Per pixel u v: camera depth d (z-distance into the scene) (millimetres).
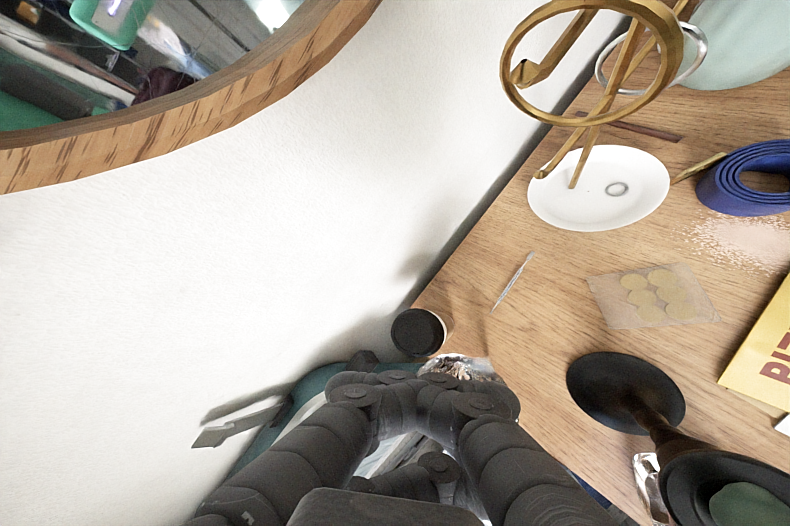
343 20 96
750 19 209
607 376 255
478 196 383
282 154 141
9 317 104
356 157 178
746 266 238
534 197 329
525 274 328
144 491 243
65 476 170
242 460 323
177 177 115
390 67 155
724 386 229
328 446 56
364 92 153
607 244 293
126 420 177
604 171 304
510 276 336
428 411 78
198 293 157
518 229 345
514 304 327
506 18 198
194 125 84
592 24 304
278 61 92
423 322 274
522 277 329
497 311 335
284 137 137
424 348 266
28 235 94
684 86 286
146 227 118
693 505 116
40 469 154
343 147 166
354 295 299
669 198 276
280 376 292
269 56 95
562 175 326
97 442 171
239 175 132
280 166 145
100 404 156
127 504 236
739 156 234
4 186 66
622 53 144
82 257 109
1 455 134
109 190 102
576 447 268
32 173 67
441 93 198
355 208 209
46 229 96
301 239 189
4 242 91
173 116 81
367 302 336
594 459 259
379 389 84
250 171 135
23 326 109
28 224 93
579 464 264
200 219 132
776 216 236
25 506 162
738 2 207
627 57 145
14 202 87
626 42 138
